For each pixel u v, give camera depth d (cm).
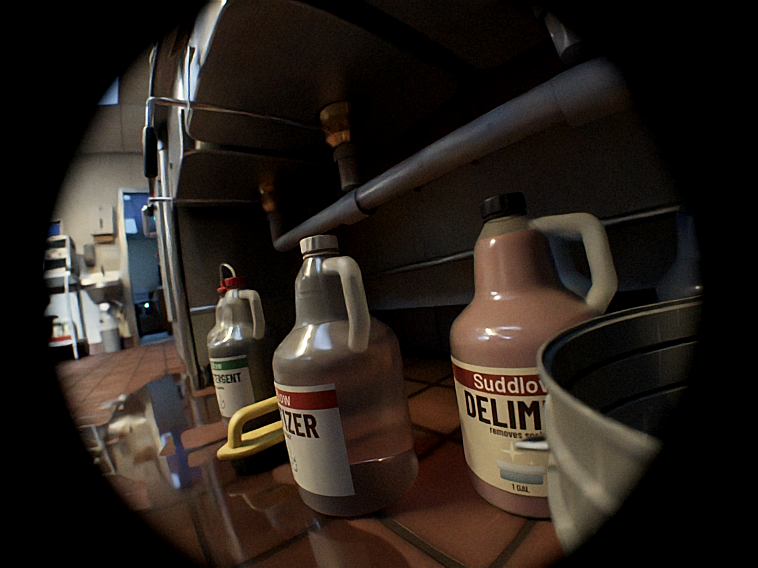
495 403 23.7
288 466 38.6
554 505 9.9
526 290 24.8
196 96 44.8
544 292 24.5
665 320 16.1
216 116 51.6
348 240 122.0
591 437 7.1
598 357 16.1
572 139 55.0
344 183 57.3
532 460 22.0
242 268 108.9
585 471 7.6
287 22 34.6
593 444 7.1
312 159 80.3
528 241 25.3
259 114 47.2
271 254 116.6
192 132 54.5
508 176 67.2
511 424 22.8
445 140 38.3
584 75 23.8
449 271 84.2
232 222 108.2
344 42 40.3
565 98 25.8
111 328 320.2
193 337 92.2
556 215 60.1
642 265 48.7
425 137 84.4
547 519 22.0
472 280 78.7
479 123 34.1
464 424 28.0
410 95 56.5
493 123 32.6
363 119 55.2
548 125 29.8
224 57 38.1
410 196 91.9
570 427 8.4
